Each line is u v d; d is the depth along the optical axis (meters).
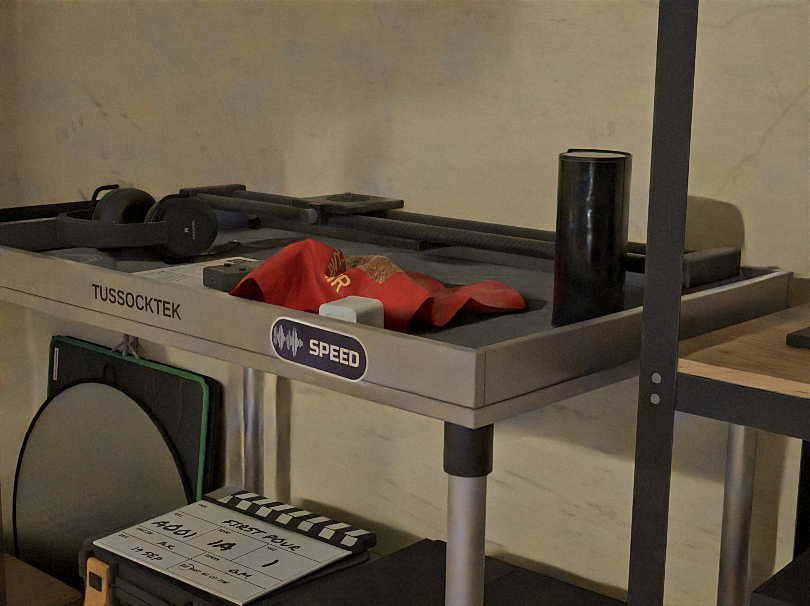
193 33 2.009
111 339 2.285
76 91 2.251
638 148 1.484
